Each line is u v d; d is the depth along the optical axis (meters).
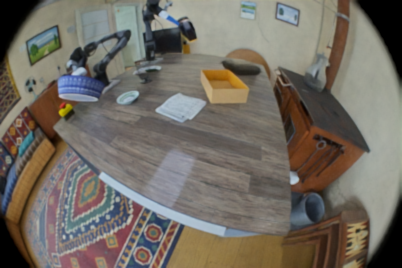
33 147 0.710
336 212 0.491
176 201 0.230
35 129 0.905
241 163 0.289
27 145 0.638
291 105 0.639
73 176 0.947
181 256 0.625
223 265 0.574
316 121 0.368
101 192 0.890
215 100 0.446
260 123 0.387
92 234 0.617
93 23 1.181
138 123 0.383
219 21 1.328
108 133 0.354
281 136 0.349
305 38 0.988
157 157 0.299
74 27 0.942
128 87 0.585
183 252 0.647
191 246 0.680
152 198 0.231
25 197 0.459
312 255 0.458
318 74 0.545
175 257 0.617
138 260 0.563
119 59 2.329
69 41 1.033
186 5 1.226
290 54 1.286
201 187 0.251
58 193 0.768
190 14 1.339
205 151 0.312
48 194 0.713
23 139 0.656
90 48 0.396
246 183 0.254
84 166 1.050
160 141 0.333
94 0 0.870
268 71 1.566
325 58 0.450
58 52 0.938
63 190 0.811
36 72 0.674
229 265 0.570
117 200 0.865
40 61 0.659
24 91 0.553
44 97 0.860
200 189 0.248
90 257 0.466
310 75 0.598
